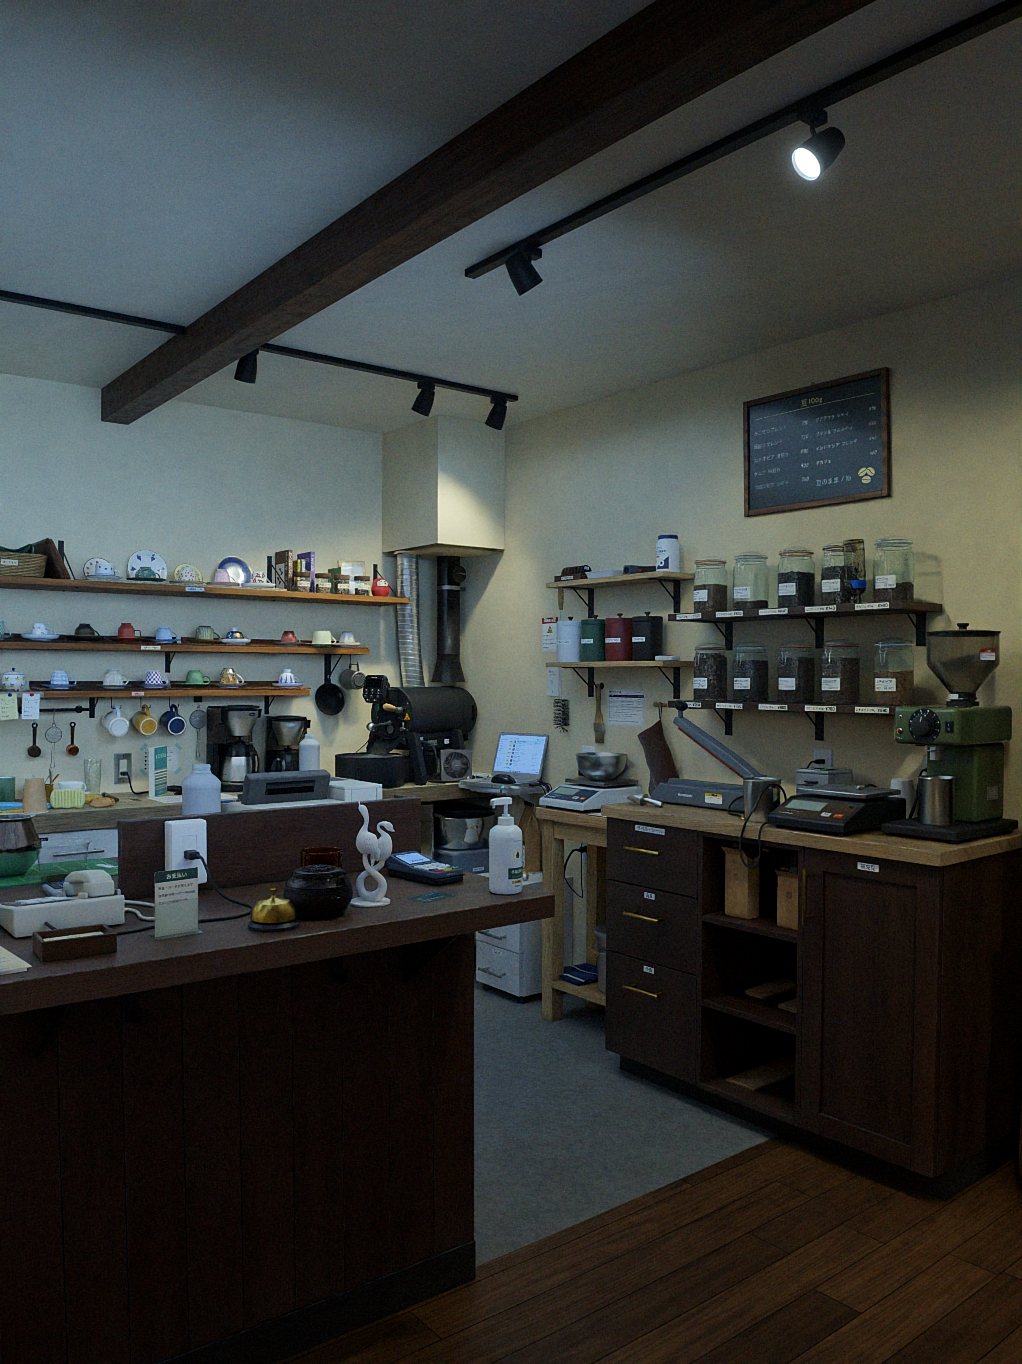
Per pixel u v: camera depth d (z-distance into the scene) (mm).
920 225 2526
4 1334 1630
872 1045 2644
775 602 3507
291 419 4524
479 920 1903
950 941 2529
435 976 2163
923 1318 2057
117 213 2470
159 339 3428
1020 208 2413
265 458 4449
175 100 1973
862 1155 2731
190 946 1605
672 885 3187
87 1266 1716
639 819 3278
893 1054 2596
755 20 1524
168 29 1744
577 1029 3862
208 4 1678
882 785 3186
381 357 3647
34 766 3867
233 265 2807
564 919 4281
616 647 3920
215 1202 1860
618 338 3435
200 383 3959
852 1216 2478
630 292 3015
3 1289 1631
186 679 4143
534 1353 1967
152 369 3548
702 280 2916
